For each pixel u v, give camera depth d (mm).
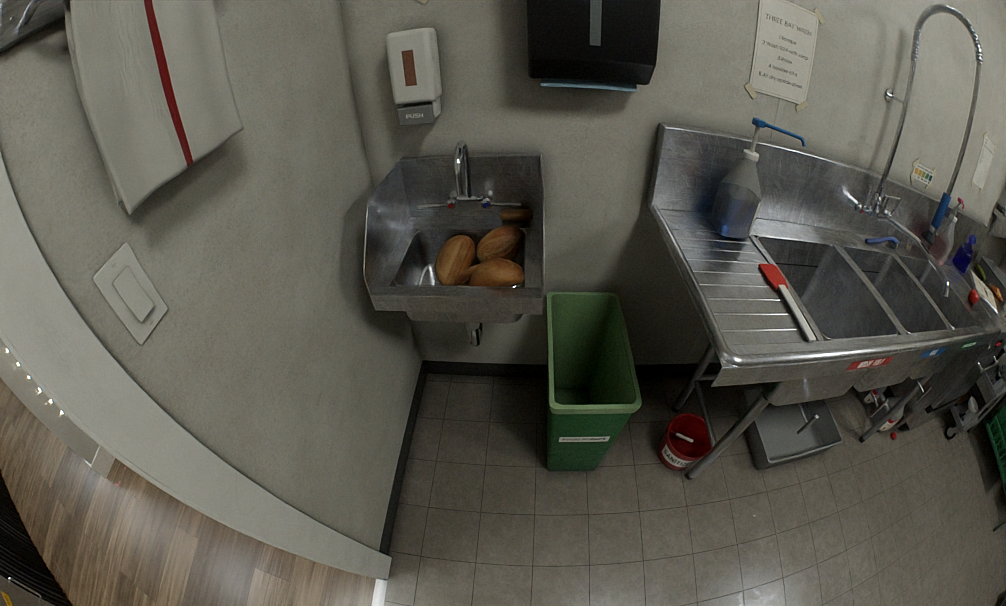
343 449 850
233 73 406
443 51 763
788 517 990
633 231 1090
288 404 634
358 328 976
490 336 1473
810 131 761
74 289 196
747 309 664
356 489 897
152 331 320
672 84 767
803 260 902
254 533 443
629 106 827
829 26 521
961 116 439
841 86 631
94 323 226
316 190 729
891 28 414
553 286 1269
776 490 1094
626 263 1177
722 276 747
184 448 340
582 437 1052
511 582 986
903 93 542
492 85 823
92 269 222
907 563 551
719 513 1082
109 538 769
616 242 1124
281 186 600
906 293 739
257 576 906
